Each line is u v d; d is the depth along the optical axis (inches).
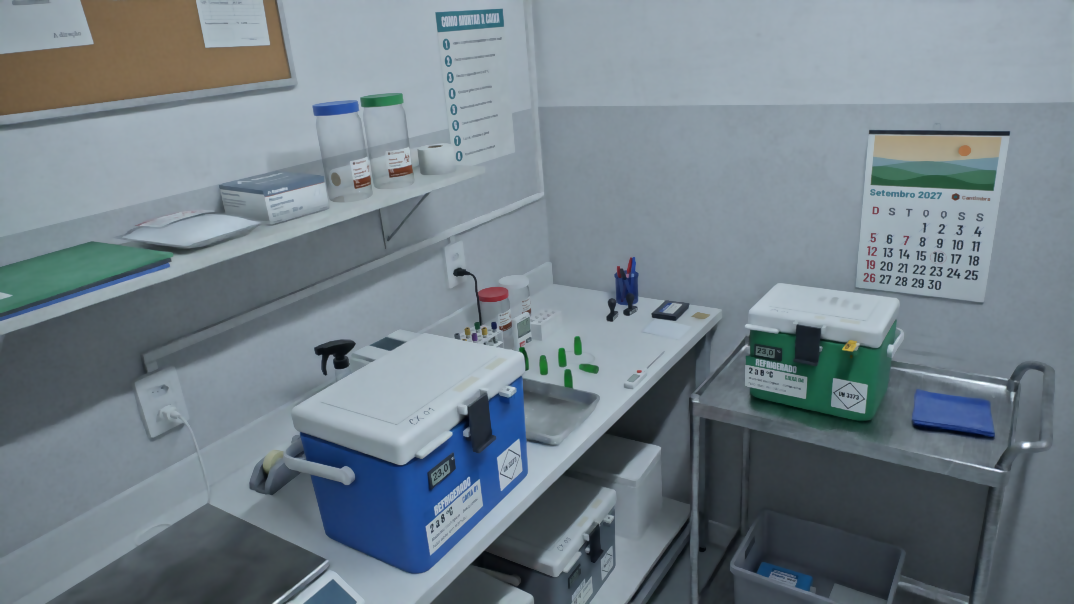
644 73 83.19
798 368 68.07
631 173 88.48
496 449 53.35
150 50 51.64
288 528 54.19
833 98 72.92
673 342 79.26
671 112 82.97
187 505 57.96
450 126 79.42
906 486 82.46
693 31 78.45
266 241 50.87
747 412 69.73
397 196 60.73
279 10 59.48
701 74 79.55
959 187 69.17
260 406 64.24
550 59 89.39
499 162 87.68
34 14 45.47
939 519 81.61
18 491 49.09
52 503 51.00
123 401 54.11
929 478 80.65
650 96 83.73
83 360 51.35
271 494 58.18
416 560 47.94
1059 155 64.19
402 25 71.66
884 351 65.50
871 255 75.78
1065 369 69.59
